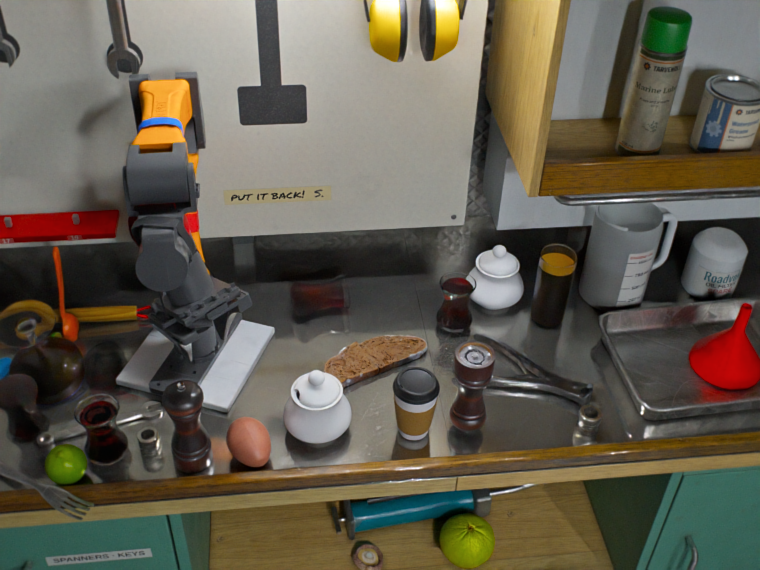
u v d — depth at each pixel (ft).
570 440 4.350
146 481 3.991
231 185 4.640
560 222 5.098
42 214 4.596
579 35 4.353
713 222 5.756
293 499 4.128
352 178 4.702
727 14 4.376
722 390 4.628
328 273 5.256
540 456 4.164
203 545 5.101
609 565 5.400
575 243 5.545
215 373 4.561
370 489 4.149
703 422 4.463
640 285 4.948
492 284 4.912
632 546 5.066
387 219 4.904
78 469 3.984
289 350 4.763
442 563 5.377
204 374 4.522
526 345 4.844
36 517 3.988
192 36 4.093
